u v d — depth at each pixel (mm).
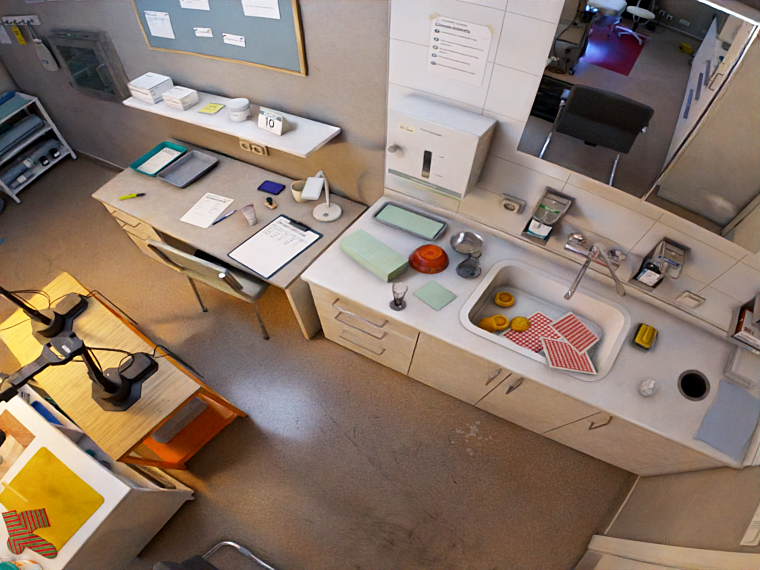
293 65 1417
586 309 1684
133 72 1889
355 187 1956
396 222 1778
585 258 1499
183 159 2171
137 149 2692
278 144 1576
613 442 1710
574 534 1902
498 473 2092
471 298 1619
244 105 1585
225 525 1939
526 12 882
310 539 1917
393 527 1954
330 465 2120
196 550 1858
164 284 2656
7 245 2838
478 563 1845
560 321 1650
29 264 2744
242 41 1395
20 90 2745
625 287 1612
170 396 1594
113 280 2672
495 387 1811
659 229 1290
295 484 2066
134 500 1436
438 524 1960
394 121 1307
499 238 1759
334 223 1974
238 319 2537
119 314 2546
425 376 2125
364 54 1255
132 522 1515
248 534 1920
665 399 1413
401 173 1519
